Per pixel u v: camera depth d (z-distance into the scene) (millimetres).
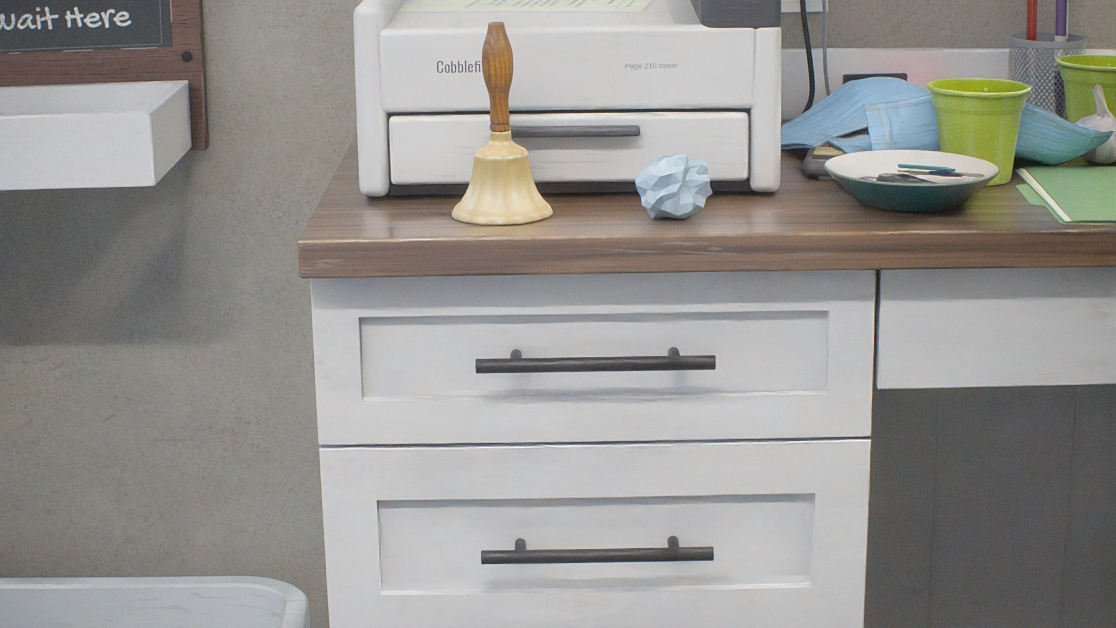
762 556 1664
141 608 2110
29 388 2142
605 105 1665
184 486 2172
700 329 1612
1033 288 1595
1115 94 1847
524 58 1655
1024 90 1694
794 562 1666
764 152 1672
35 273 2108
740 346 1616
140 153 1848
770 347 1616
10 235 2097
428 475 1637
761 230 1562
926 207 1607
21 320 2122
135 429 2154
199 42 2025
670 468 1635
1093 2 2029
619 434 1628
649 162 1675
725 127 1665
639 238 1556
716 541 1661
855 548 1654
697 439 1629
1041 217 1596
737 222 1591
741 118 1663
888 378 1615
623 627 1673
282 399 2145
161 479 2170
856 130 1830
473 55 1656
